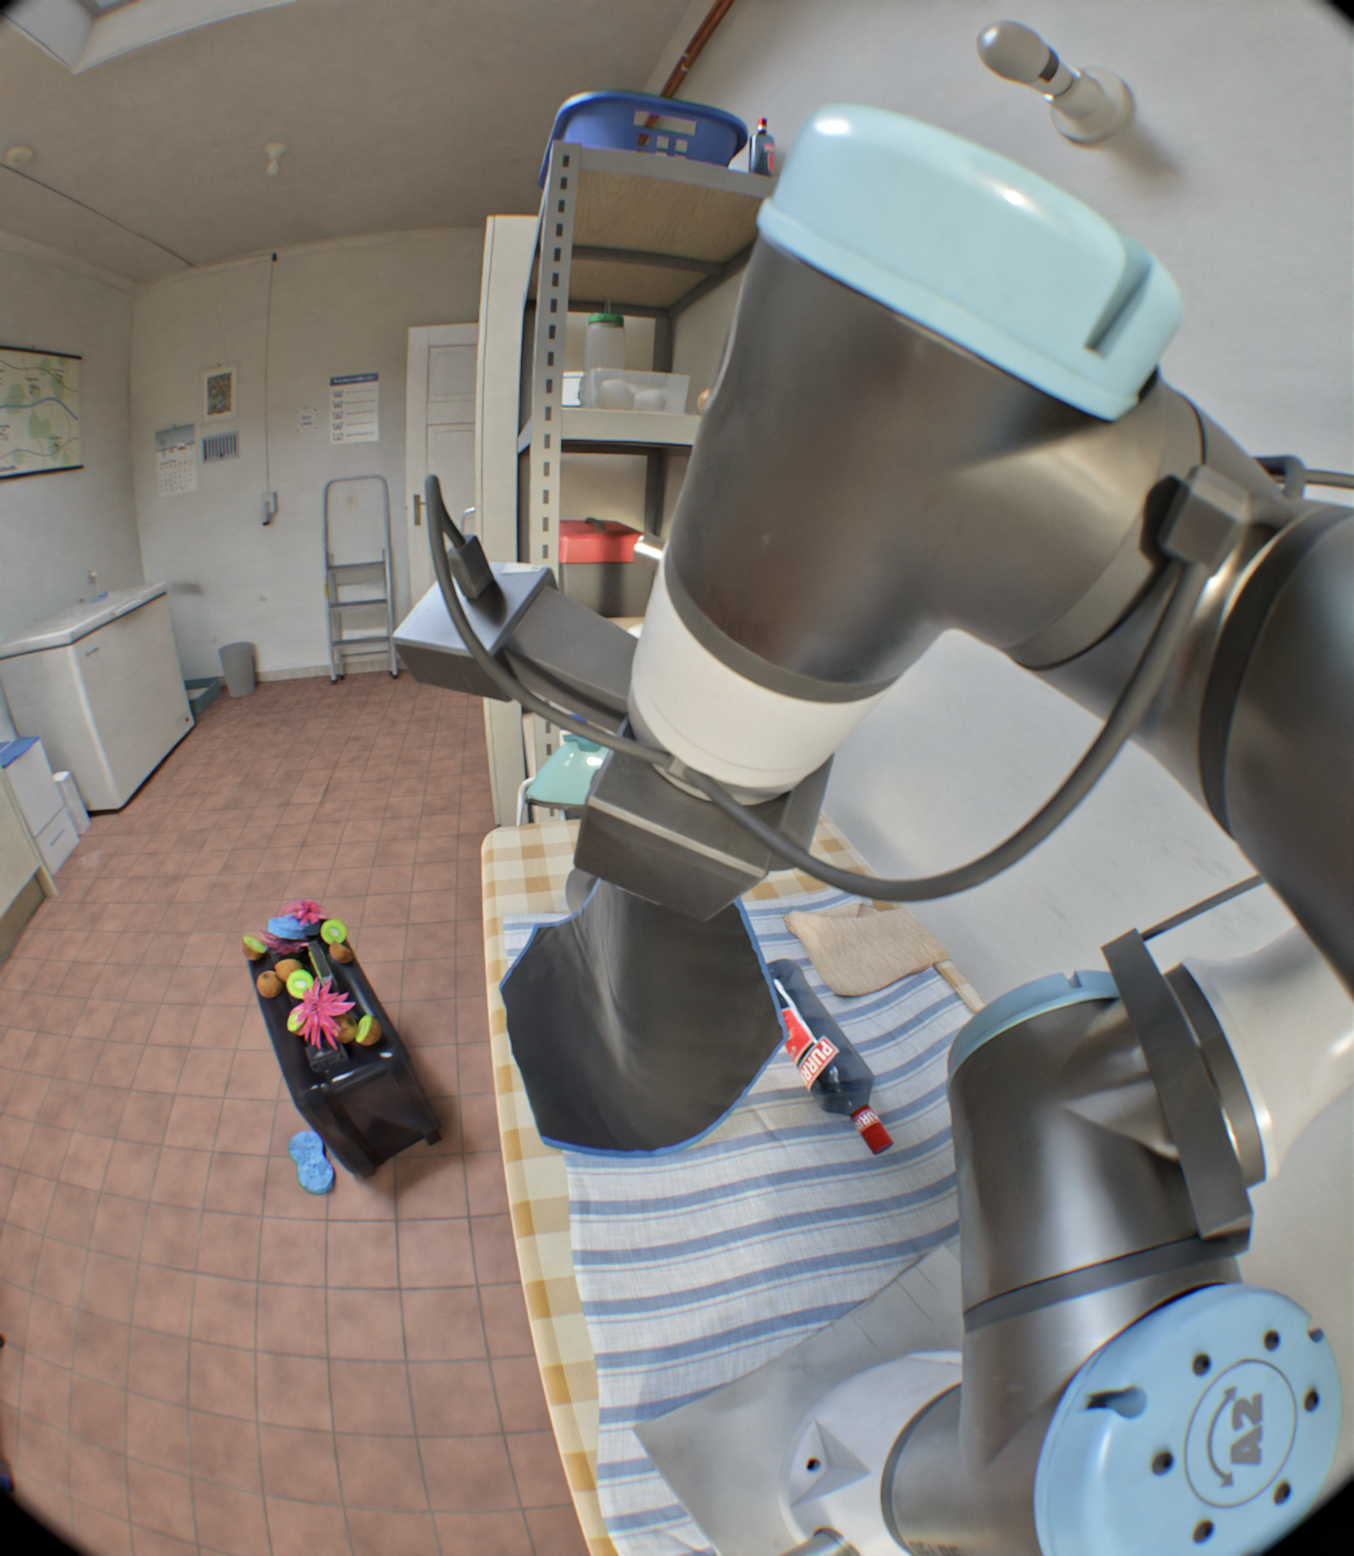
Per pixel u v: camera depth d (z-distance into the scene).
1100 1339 0.066
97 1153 0.703
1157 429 0.055
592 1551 0.086
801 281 0.057
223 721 2.713
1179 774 0.079
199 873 1.636
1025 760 0.494
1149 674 0.060
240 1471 0.260
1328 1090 0.080
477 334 2.540
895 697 0.689
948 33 0.279
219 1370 0.426
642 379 1.437
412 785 2.292
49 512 1.673
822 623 0.096
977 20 0.236
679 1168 0.290
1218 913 0.295
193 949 1.340
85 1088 0.828
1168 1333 0.053
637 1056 0.308
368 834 1.968
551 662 0.170
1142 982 0.144
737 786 0.155
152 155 0.811
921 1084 0.340
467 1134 1.041
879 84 0.417
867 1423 0.116
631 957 0.303
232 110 0.789
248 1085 1.017
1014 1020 0.171
